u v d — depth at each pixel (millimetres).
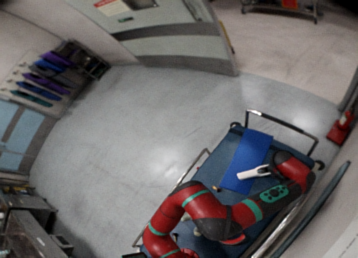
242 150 982
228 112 1629
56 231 2977
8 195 2349
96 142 2430
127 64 2034
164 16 639
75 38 1222
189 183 540
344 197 494
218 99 1636
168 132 1955
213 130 1740
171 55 1429
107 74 2245
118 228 2390
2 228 2235
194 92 1729
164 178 2052
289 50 1019
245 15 924
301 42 862
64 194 2807
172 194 586
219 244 1123
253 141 943
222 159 1045
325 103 1132
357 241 266
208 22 629
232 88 1534
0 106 1760
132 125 2144
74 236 2775
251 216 519
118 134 2251
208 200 526
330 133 1193
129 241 2340
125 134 2204
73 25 840
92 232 2595
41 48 1191
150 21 752
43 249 1808
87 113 2484
